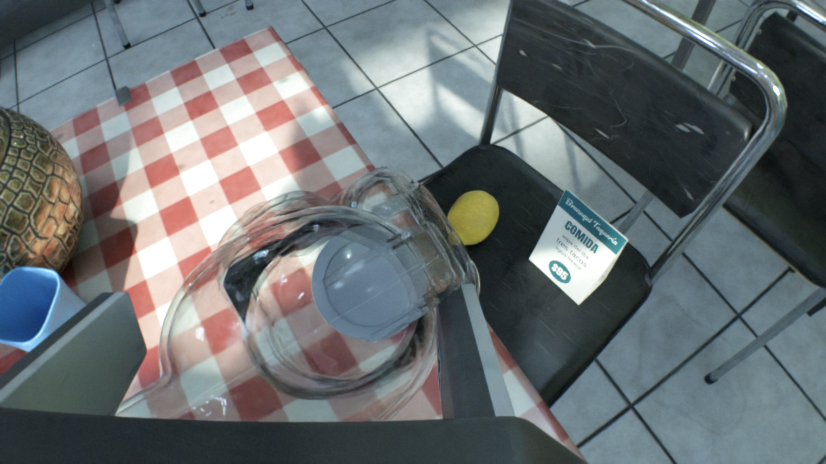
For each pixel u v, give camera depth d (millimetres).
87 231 496
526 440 55
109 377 111
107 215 506
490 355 90
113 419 58
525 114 1548
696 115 529
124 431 57
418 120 1552
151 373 416
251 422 58
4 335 351
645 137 603
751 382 1086
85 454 53
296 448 55
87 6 2037
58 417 58
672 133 567
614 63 583
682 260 1265
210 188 516
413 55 1711
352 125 1553
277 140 546
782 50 603
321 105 570
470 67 1668
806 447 993
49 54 1872
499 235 807
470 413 74
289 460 53
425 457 53
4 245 357
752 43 647
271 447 55
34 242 381
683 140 559
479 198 760
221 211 501
